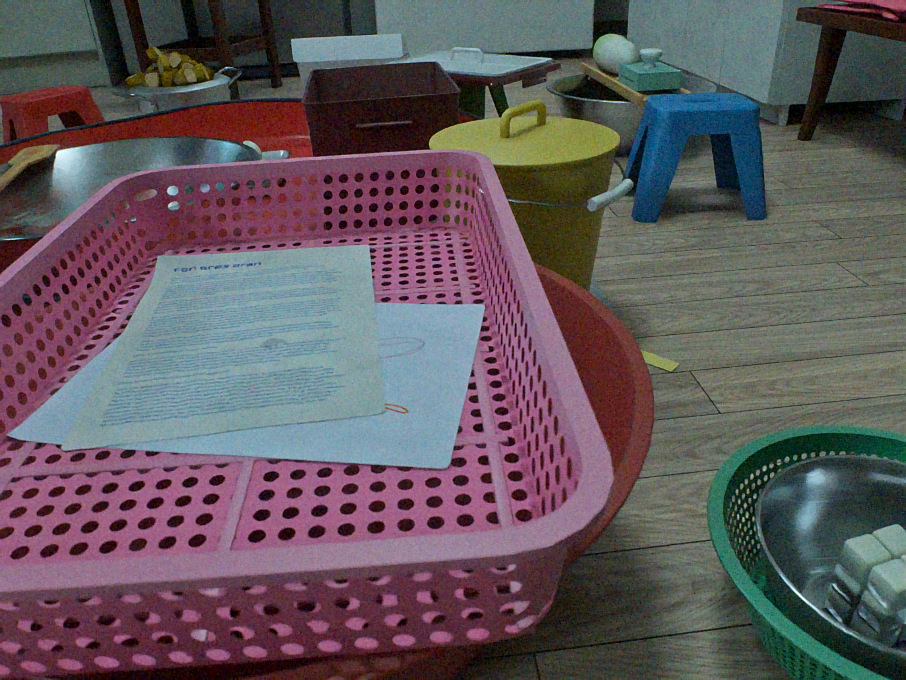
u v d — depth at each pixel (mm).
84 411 471
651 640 531
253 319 575
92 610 265
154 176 693
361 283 630
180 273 665
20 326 480
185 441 439
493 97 1796
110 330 573
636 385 479
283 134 1882
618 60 1721
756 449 567
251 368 509
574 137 818
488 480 681
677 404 794
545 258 833
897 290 1014
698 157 1641
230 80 2201
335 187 715
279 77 2691
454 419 447
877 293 1008
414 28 2857
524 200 768
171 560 248
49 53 2818
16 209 1190
